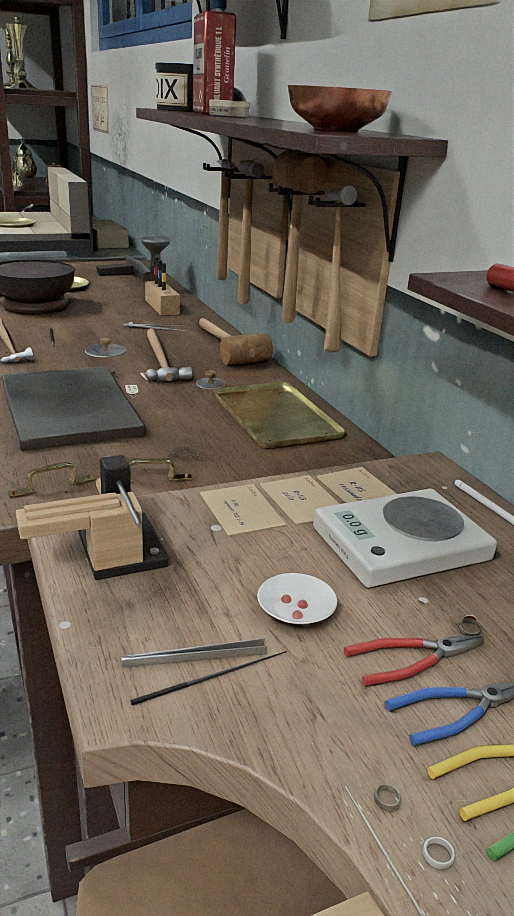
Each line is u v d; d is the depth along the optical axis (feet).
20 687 5.974
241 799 1.843
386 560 2.476
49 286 5.742
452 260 3.247
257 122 3.852
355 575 2.543
